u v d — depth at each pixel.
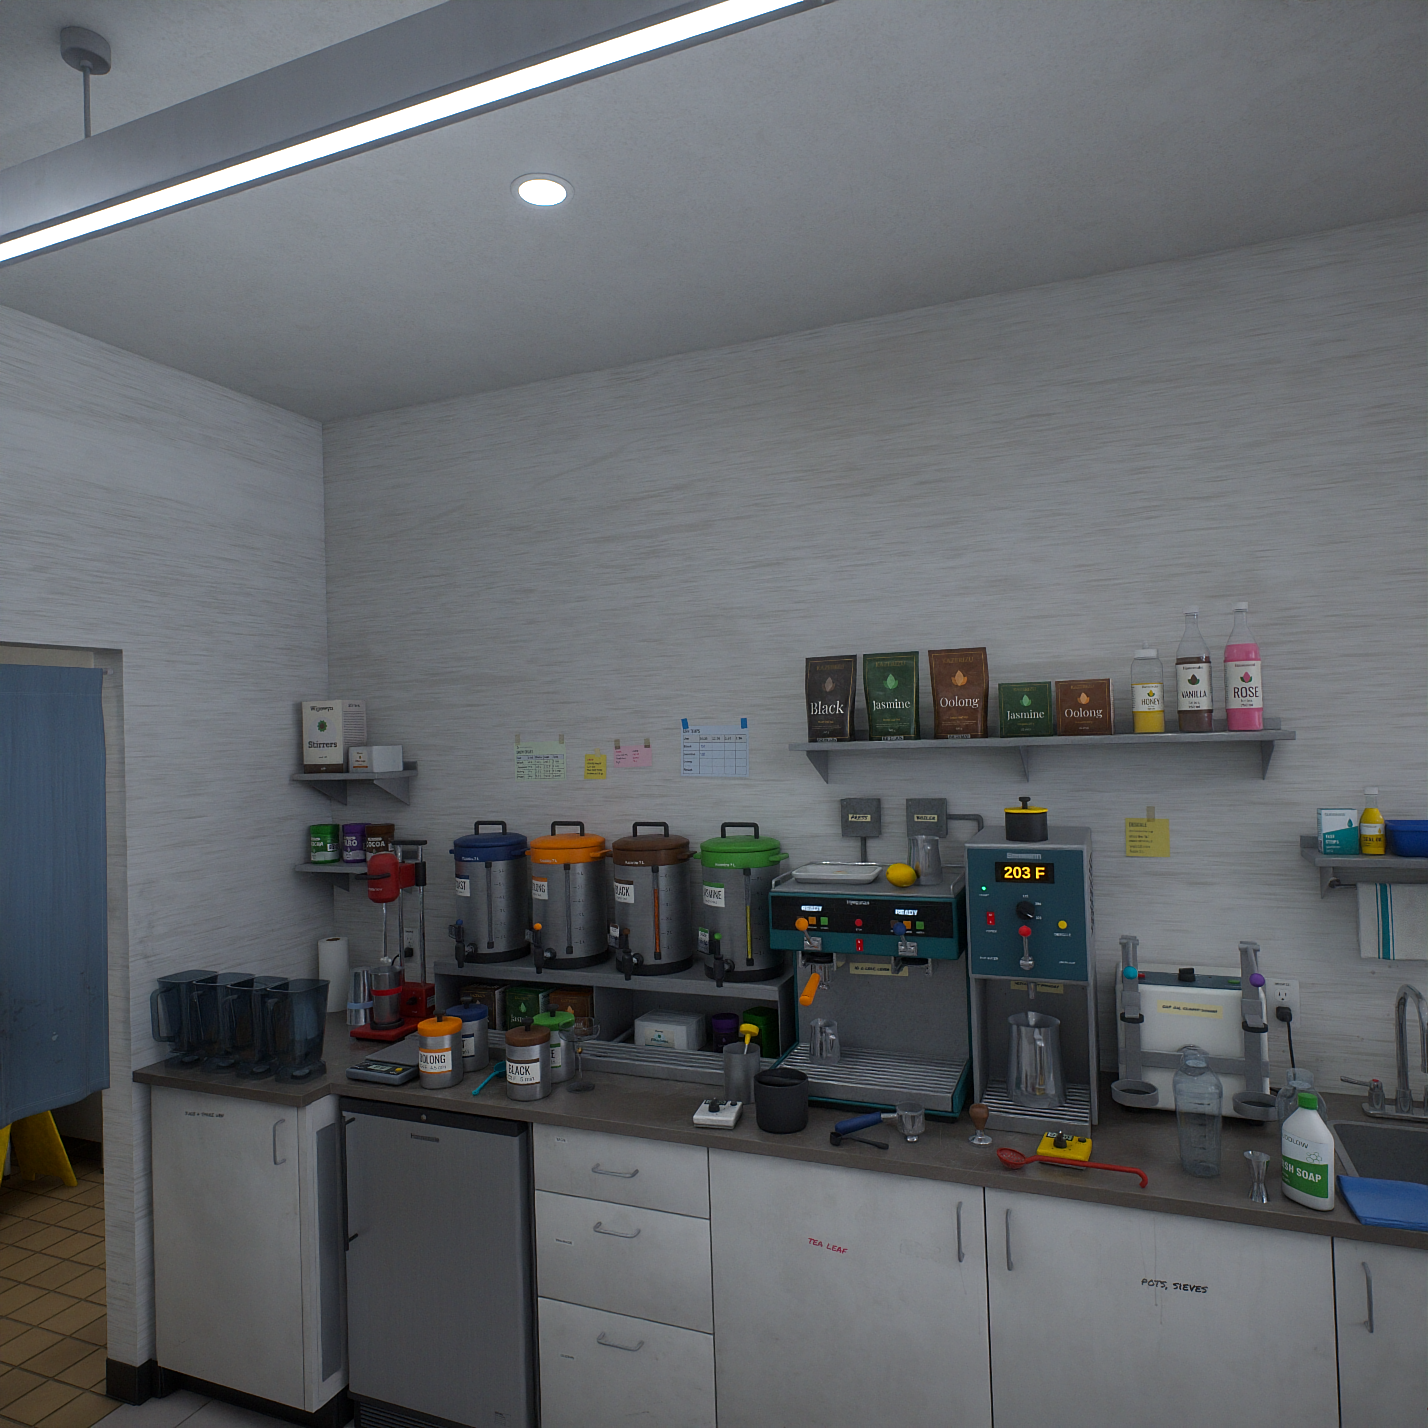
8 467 2.461
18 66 1.479
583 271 2.384
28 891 2.522
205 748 2.962
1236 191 2.114
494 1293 2.379
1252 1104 2.058
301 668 3.323
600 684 3.023
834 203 2.110
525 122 1.797
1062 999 2.310
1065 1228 1.897
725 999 2.845
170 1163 2.675
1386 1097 2.244
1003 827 2.492
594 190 2.029
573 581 3.061
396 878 2.954
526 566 3.127
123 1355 2.712
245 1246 2.569
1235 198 2.142
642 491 2.972
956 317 2.619
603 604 3.021
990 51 1.646
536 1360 2.409
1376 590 2.256
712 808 2.880
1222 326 2.378
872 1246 2.040
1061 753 2.513
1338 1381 1.736
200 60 1.607
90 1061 2.659
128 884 2.717
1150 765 2.434
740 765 2.843
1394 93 1.794
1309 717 2.305
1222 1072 2.105
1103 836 2.475
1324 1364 1.733
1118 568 2.464
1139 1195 1.829
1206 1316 1.804
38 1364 2.876
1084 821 2.492
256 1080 2.598
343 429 3.413
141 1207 2.718
